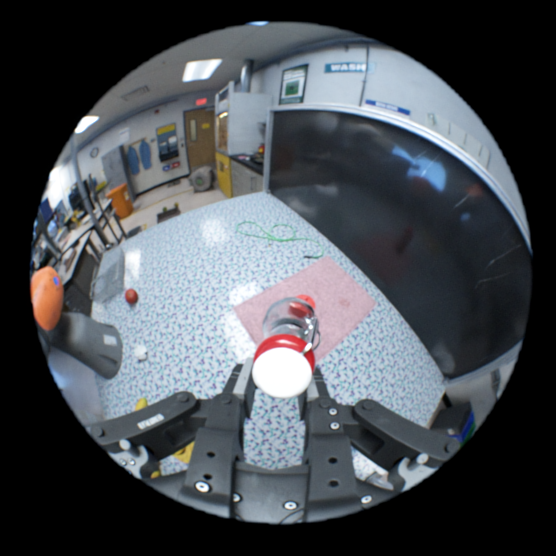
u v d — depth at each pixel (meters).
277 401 0.338
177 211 1.937
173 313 0.460
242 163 1.500
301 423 0.297
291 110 0.517
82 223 0.892
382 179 0.401
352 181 0.508
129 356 0.320
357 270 0.664
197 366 0.370
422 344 0.443
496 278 0.129
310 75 0.700
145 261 0.583
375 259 0.571
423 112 0.313
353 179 0.499
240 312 0.495
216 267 0.603
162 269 0.568
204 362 0.382
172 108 1.727
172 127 2.198
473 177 0.120
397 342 0.457
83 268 0.666
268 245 0.694
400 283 0.498
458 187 0.184
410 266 0.438
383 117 0.241
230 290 0.546
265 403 0.331
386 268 0.537
